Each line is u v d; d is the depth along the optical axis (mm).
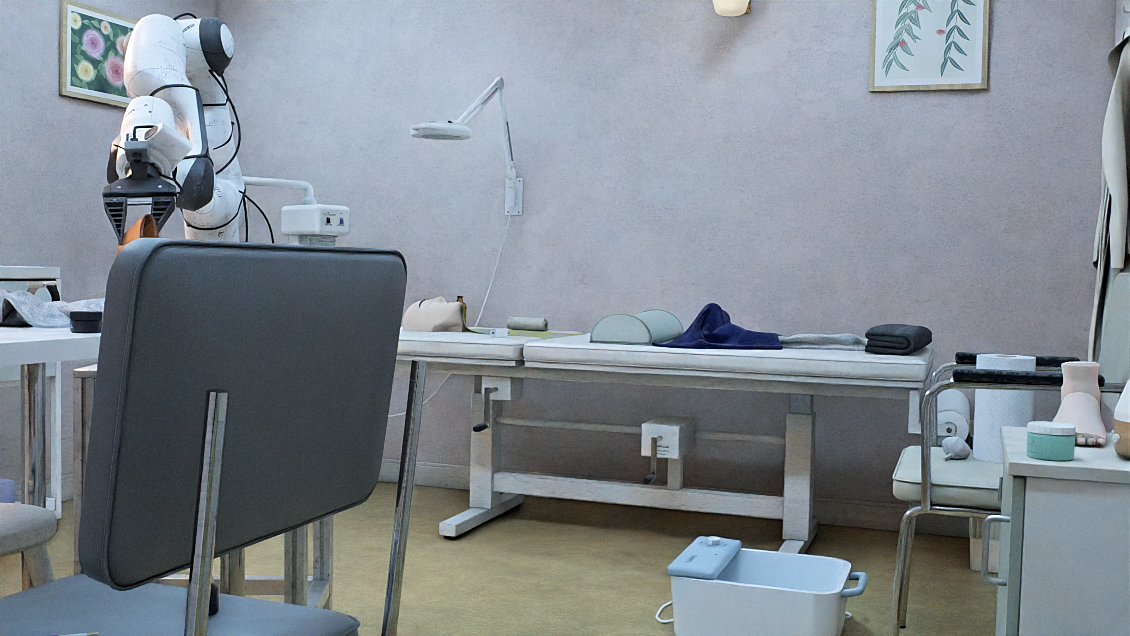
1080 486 1562
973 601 2939
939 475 2280
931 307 3694
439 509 3930
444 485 4321
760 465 3909
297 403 1074
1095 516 1556
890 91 3709
